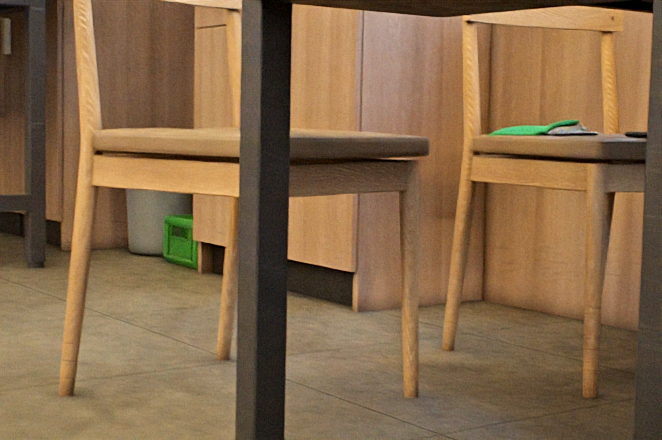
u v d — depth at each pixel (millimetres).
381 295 2851
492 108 3001
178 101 4153
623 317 2670
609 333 2601
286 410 1851
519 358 2302
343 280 2918
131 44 4027
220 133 1675
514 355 2330
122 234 4067
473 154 2281
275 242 1485
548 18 2401
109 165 1824
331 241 2852
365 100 2771
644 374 971
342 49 2788
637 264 2632
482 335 2541
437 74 2897
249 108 1473
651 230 960
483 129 3005
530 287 2910
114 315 2693
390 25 2796
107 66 3981
